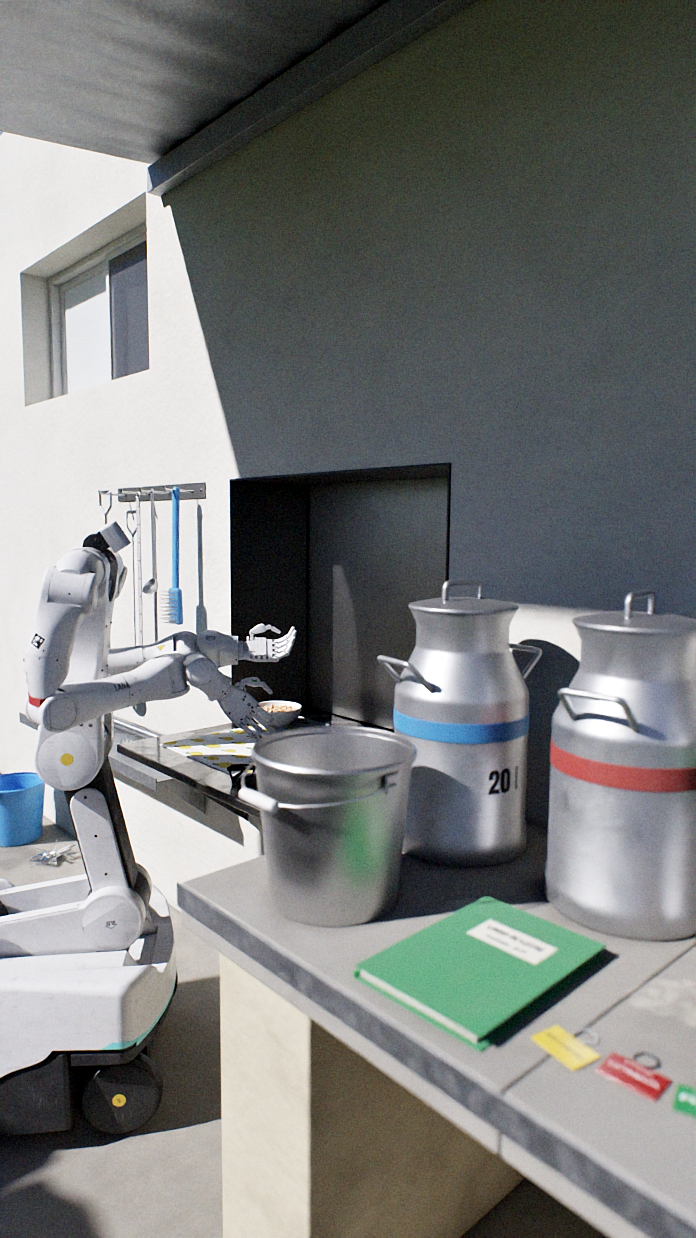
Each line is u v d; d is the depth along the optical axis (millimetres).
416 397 1863
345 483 2530
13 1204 1640
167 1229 1584
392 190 1875
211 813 2683
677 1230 728
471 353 1734
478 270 1705
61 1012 1764
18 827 3462
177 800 2852
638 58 1414
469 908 1262
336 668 2625
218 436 2495
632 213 1441
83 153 3055
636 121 1424
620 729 1193
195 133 2403
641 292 1439
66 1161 1752
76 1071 1845
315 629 2693
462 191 1723
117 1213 1620
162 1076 2025
